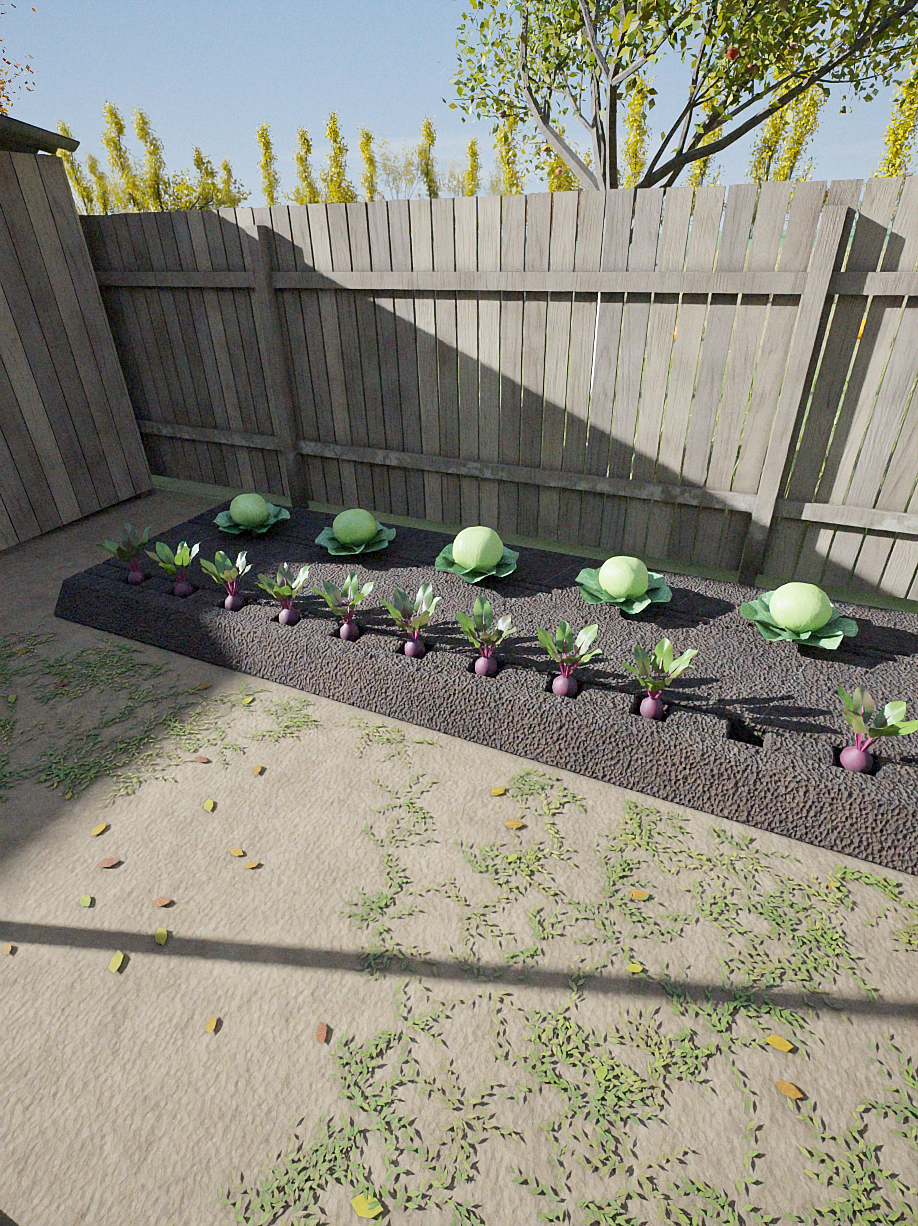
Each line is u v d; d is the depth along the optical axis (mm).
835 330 2320
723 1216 1051
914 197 2066
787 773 1716
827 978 1371
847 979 1375
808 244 2236
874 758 1788
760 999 1344
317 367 3324
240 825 1772
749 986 1367
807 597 2140
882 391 2348
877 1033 1283
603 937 1462
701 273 2386
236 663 2400
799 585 2193
